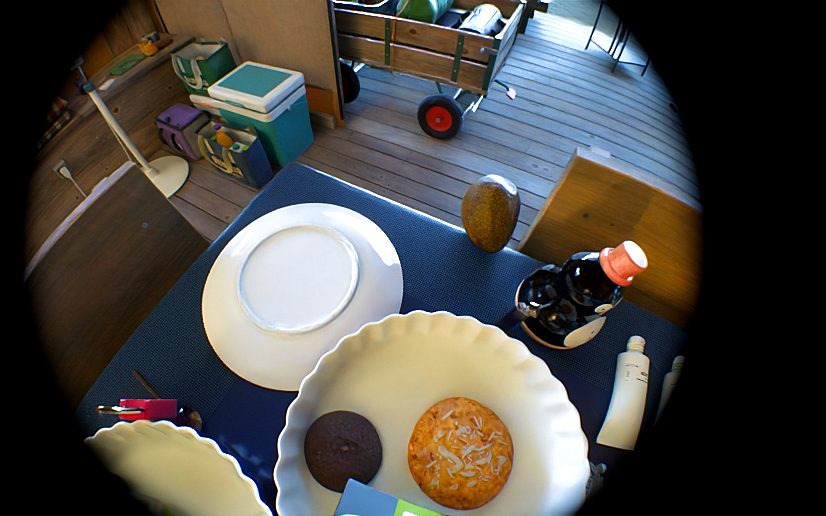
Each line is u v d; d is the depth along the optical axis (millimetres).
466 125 1721
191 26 1701
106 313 391
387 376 308
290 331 320
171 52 1436
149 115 1608
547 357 316
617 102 1847
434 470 244
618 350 312
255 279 361
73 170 1346
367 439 265
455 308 353
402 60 1435
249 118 1371
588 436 268
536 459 258
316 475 250
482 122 1732
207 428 292
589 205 371
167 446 276
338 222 405
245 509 247
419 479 246
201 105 1616
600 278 227
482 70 1274
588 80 1995
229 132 1452
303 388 268
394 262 382
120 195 369
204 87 1523
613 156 1555
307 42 1407
